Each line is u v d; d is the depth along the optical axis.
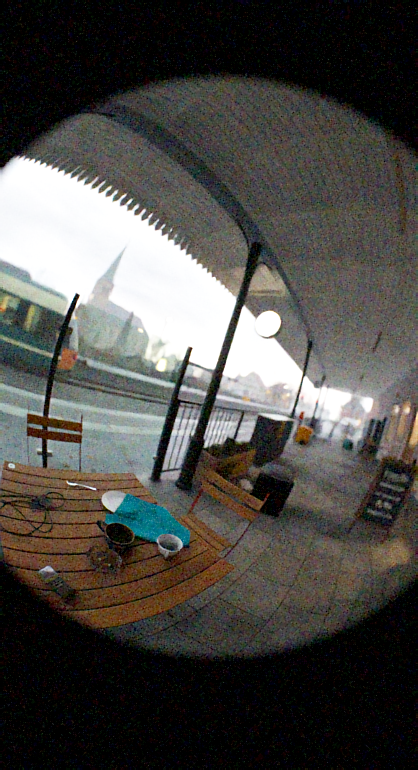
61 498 0.387
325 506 1.960
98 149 0.748
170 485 1.901
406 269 1.450
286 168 1.110
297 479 2.984
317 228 1.851
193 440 1.972
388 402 7.141
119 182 1.482
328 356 6.877
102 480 0.641
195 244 2.884
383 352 4.247
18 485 0.273
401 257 1.428
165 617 0.258
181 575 0.298
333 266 2.444
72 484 0.496
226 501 0.903
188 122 0.627
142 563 0.300
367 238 1.551
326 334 5.072
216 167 1.256
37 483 0.362
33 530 0.169
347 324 4.035
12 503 0.185
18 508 0.192
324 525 1.465
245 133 0.751
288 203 1.628
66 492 0.433
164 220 2.294
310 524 1.512
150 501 0.652
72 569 0.144
